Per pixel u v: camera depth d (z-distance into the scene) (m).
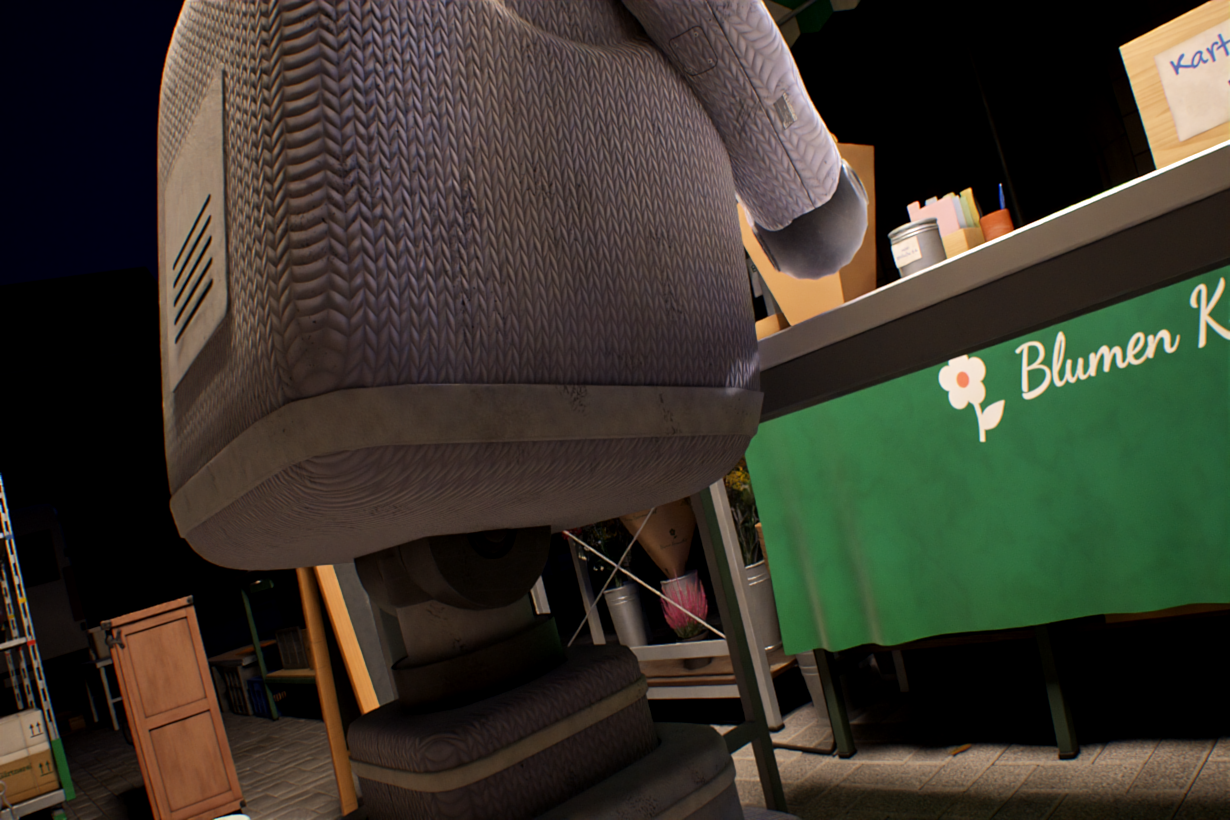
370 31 0.491
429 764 0.574
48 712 10.928
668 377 0.576
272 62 0.491
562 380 0.527
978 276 0.547
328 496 0.483
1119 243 0.484
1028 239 0.517
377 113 0.485
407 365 0.471
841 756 2.073
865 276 1.949
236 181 0.524
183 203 0.639
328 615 2.502
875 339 0.627
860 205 0.699
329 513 0.498
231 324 0.530
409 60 0.501
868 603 1.894
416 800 0.593
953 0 6.298
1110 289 0.492
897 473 1.806
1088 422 1.487
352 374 0.459
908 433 1.772
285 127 0.480
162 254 0.720
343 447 0.461
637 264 0.574
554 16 0.588
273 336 0.475
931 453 1.739
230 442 0.545
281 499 0.510
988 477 1.651
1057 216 0.501
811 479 1.972
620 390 0.547
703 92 0.634
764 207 0.690
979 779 1.706
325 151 0.472
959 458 1.693
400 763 0.602
